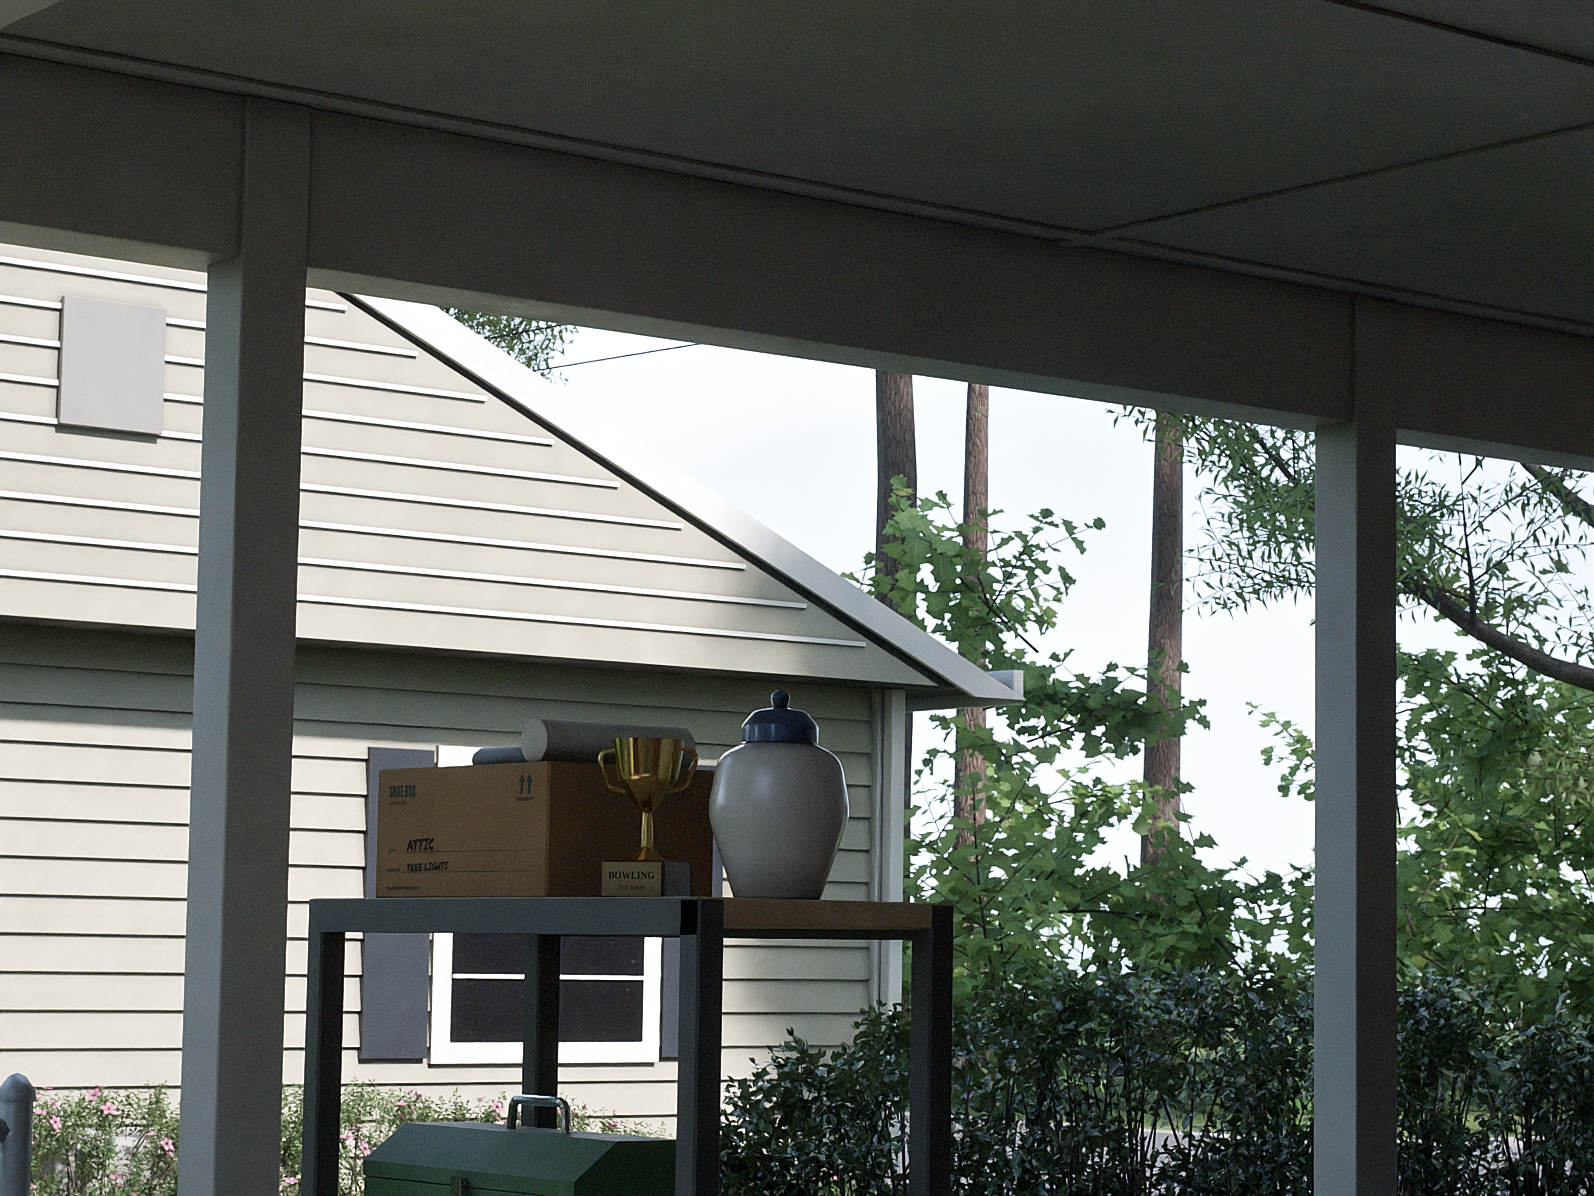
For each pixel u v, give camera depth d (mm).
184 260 4871
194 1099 4762
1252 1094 9721
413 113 4917
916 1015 4062
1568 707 39597
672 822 4324
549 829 4206
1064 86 4736
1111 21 4404
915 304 5566
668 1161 4185
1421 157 5120
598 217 5206
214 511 4838
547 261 5146
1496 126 4923
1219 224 5608
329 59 4655
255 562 4808
